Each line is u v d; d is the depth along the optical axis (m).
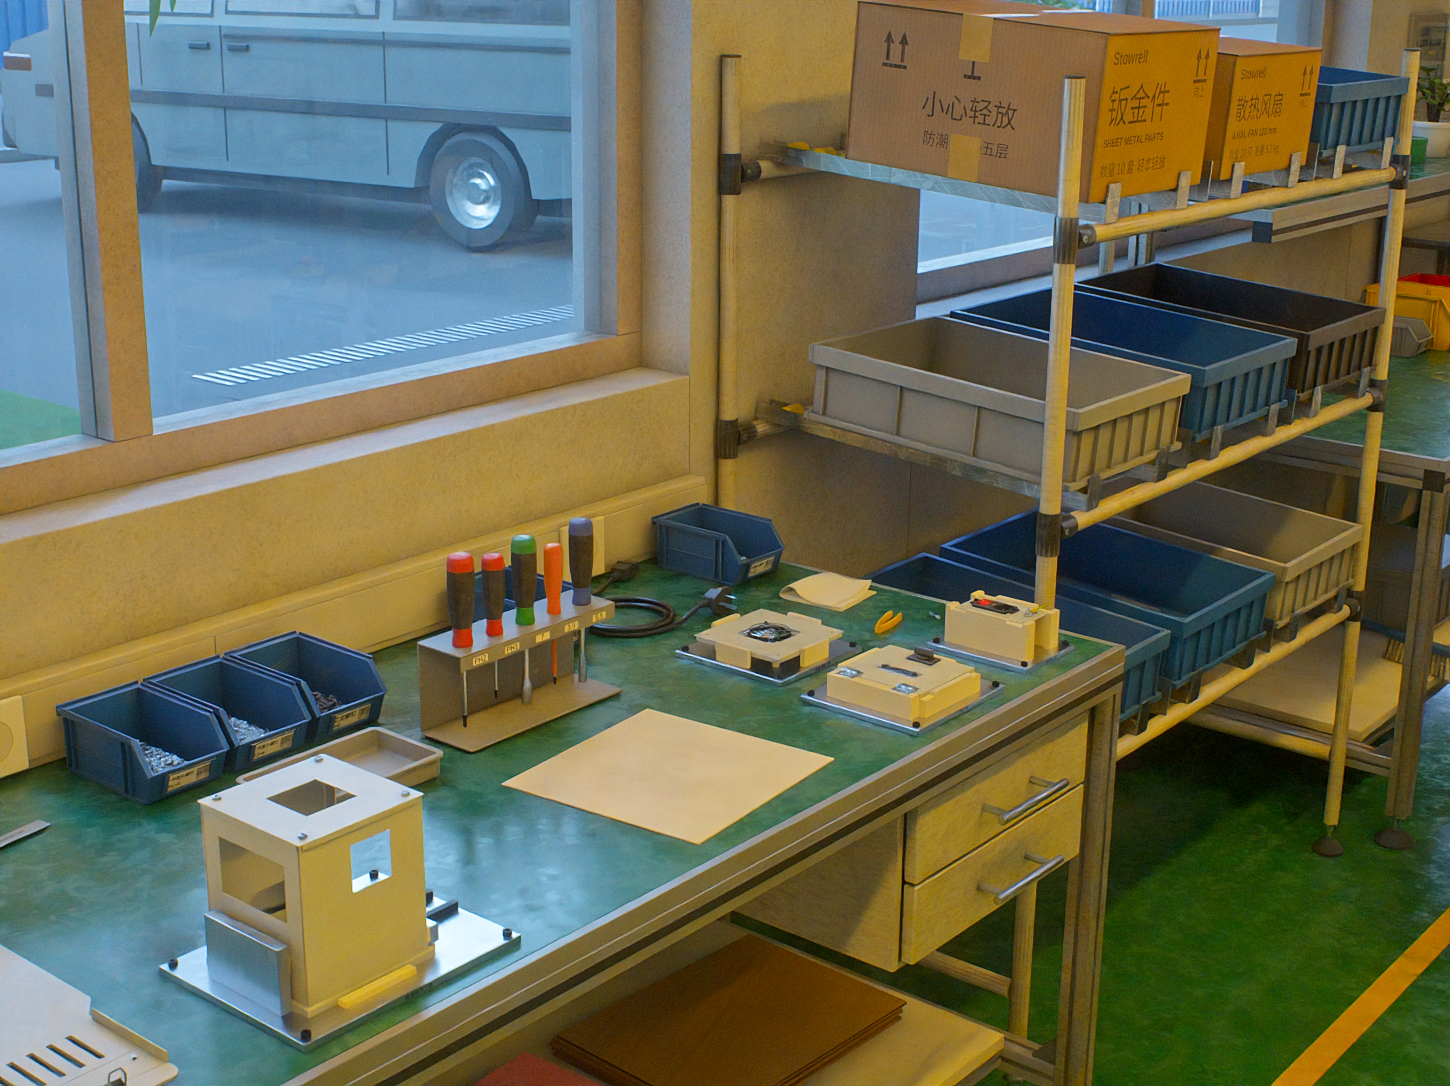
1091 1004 2.720
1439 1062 3.098
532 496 2.743
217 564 2.342
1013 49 2.622
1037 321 3.434
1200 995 3.295
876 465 3.396
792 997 2.826
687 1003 2.807
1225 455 3.083
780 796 2.115
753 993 2.836
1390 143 3.359
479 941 1.785
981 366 3.136
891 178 2.839
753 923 3.365
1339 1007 3.260
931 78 2.712
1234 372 3.037
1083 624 3.121
